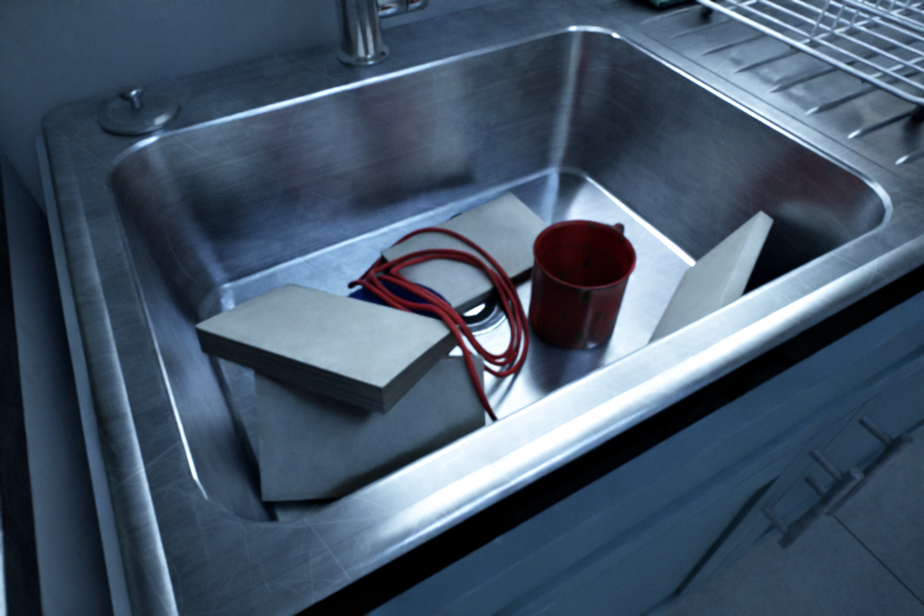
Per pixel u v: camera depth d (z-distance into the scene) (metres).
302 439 0.461
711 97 0.569
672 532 0.487
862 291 0.385
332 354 0.427
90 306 0.379
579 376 0.554
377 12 0.572
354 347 0.436
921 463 1.235
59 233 0.491
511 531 0.328
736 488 0.503
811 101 0.559
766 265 0.576
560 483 0.476
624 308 0.610
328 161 0.607
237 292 0.628
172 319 0.458
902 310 0.434
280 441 0.460
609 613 0.672
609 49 0.660
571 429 0.318
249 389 0.546
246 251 0.623
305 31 0.659
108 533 0.325
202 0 0.590
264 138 0.560
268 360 0.436
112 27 0.567
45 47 0.552
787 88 0.575
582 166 0.761
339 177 0.625
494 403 0.535
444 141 0.663
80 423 0.470
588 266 0.602
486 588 0.316
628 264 0.543
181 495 0.296
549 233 0.561
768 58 0.611
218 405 0.481
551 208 0.719
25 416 0.374
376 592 0.913
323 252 0.667
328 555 0.276
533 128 0.716
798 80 0.580
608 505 0.337
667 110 0.620
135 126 0.513
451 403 0.461
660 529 0.453
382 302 0.564
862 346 0.412
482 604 0.333
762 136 0.536
